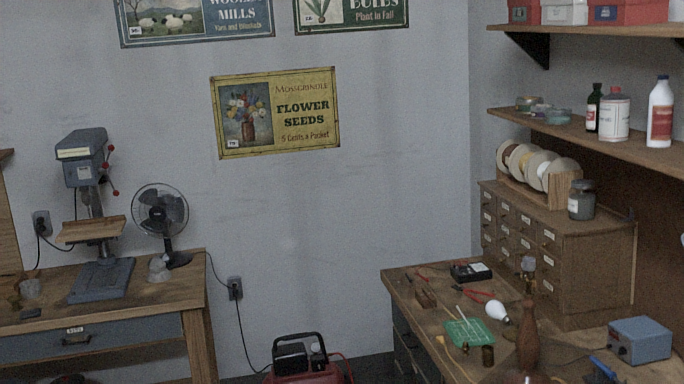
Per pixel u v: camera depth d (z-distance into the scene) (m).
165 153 3.012
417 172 3.282
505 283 2.398
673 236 1.810
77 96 2.871
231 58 2.957
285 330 3.370
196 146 3.031
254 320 3.321
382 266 3.382
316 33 2.999
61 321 2.491
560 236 1.942
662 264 1.872
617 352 1.853
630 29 1.593
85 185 2.605
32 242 3.000
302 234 3.249
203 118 3.004
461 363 1.889
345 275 3.355
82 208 3.004
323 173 3.187
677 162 1.545
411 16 3.068
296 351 3.102
